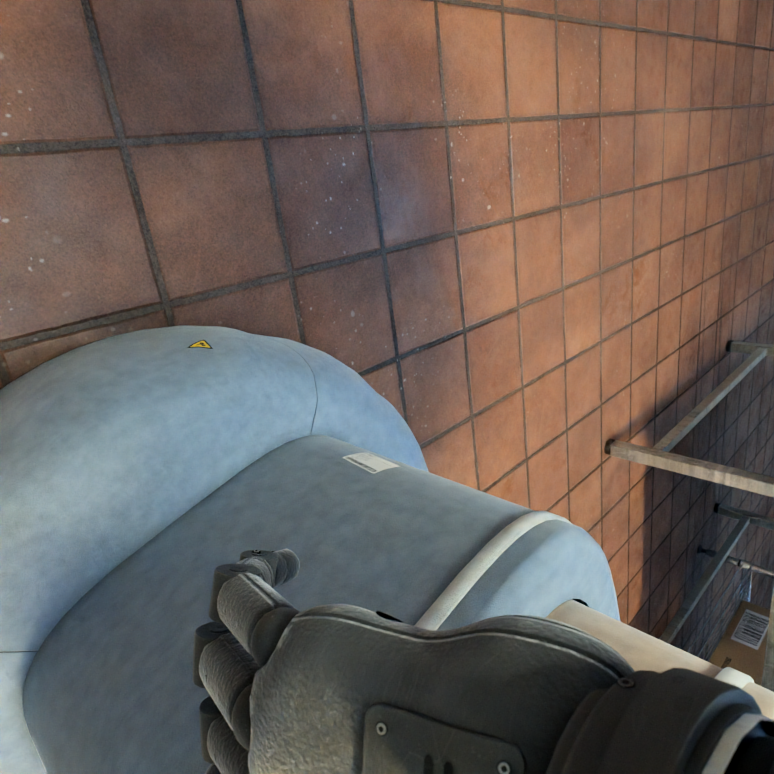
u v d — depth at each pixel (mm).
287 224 692
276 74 650
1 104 479
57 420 424
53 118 507
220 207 629
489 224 966
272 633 164
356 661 148
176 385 461
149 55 553
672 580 2007
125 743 311
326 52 691
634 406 1525
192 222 610
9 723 395
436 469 973
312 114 691
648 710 111
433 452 960
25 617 391
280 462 489
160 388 454
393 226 814
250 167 646
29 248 510
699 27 1423
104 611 394
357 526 391
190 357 490
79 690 353
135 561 428
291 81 665
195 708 308
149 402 443
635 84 1242
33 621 395
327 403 549
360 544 376
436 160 853
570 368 1245
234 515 441
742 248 1954
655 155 1368
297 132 681
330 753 145
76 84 515
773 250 2230
